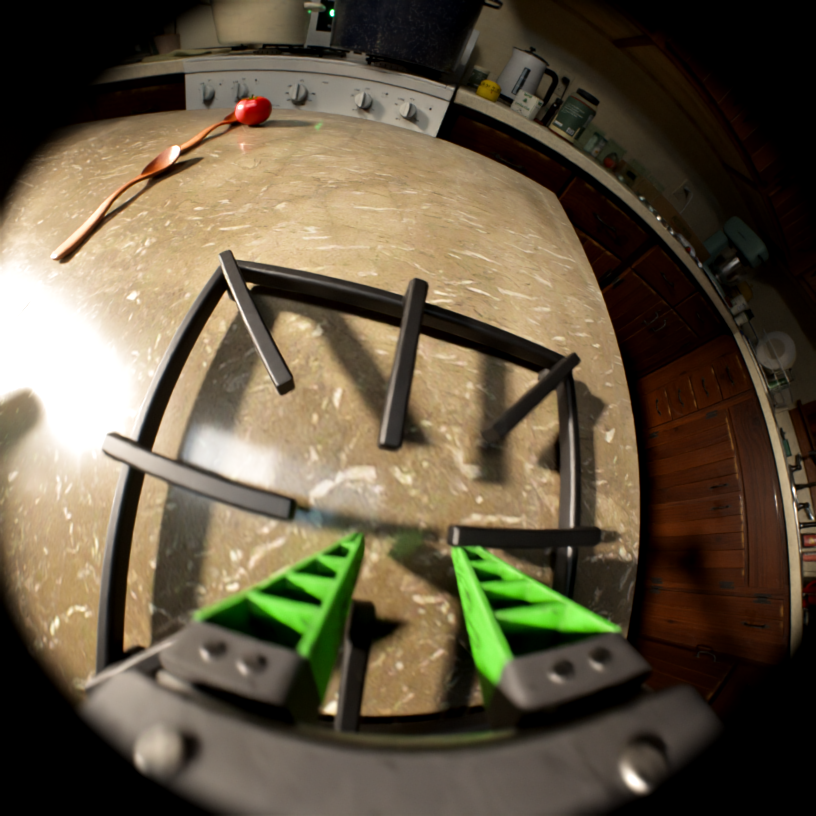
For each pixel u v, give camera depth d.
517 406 0.119
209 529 0.094
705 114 0.290
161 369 0.091
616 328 1.035
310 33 0.358
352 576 0.078
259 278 0.127
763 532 0.454
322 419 0.128
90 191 0.120
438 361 0.158
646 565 0.978
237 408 0.117
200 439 0.106
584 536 0.106
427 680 0.093
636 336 1.037
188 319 0.102
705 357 0.917
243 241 0.151
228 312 0.131
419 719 0.082
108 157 0.142
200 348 0.120
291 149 0.216
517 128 0.423
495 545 0.094
